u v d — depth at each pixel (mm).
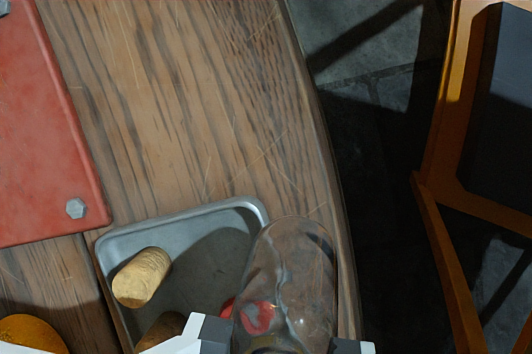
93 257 352
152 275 291
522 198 569
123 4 267
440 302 922
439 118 698
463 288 439
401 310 986
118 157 311
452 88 651
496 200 600
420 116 815
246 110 255
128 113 295
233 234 285
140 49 273
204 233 295
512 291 804
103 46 285
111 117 302
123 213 325
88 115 310
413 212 897
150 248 312
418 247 915
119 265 336
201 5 244
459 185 705
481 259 833
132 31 271
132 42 274
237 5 233
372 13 788
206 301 312
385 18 777
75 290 372
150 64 274
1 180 352
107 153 314
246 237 281
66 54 300
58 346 384
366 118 885
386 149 886
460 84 639
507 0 521
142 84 282
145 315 342
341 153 946
